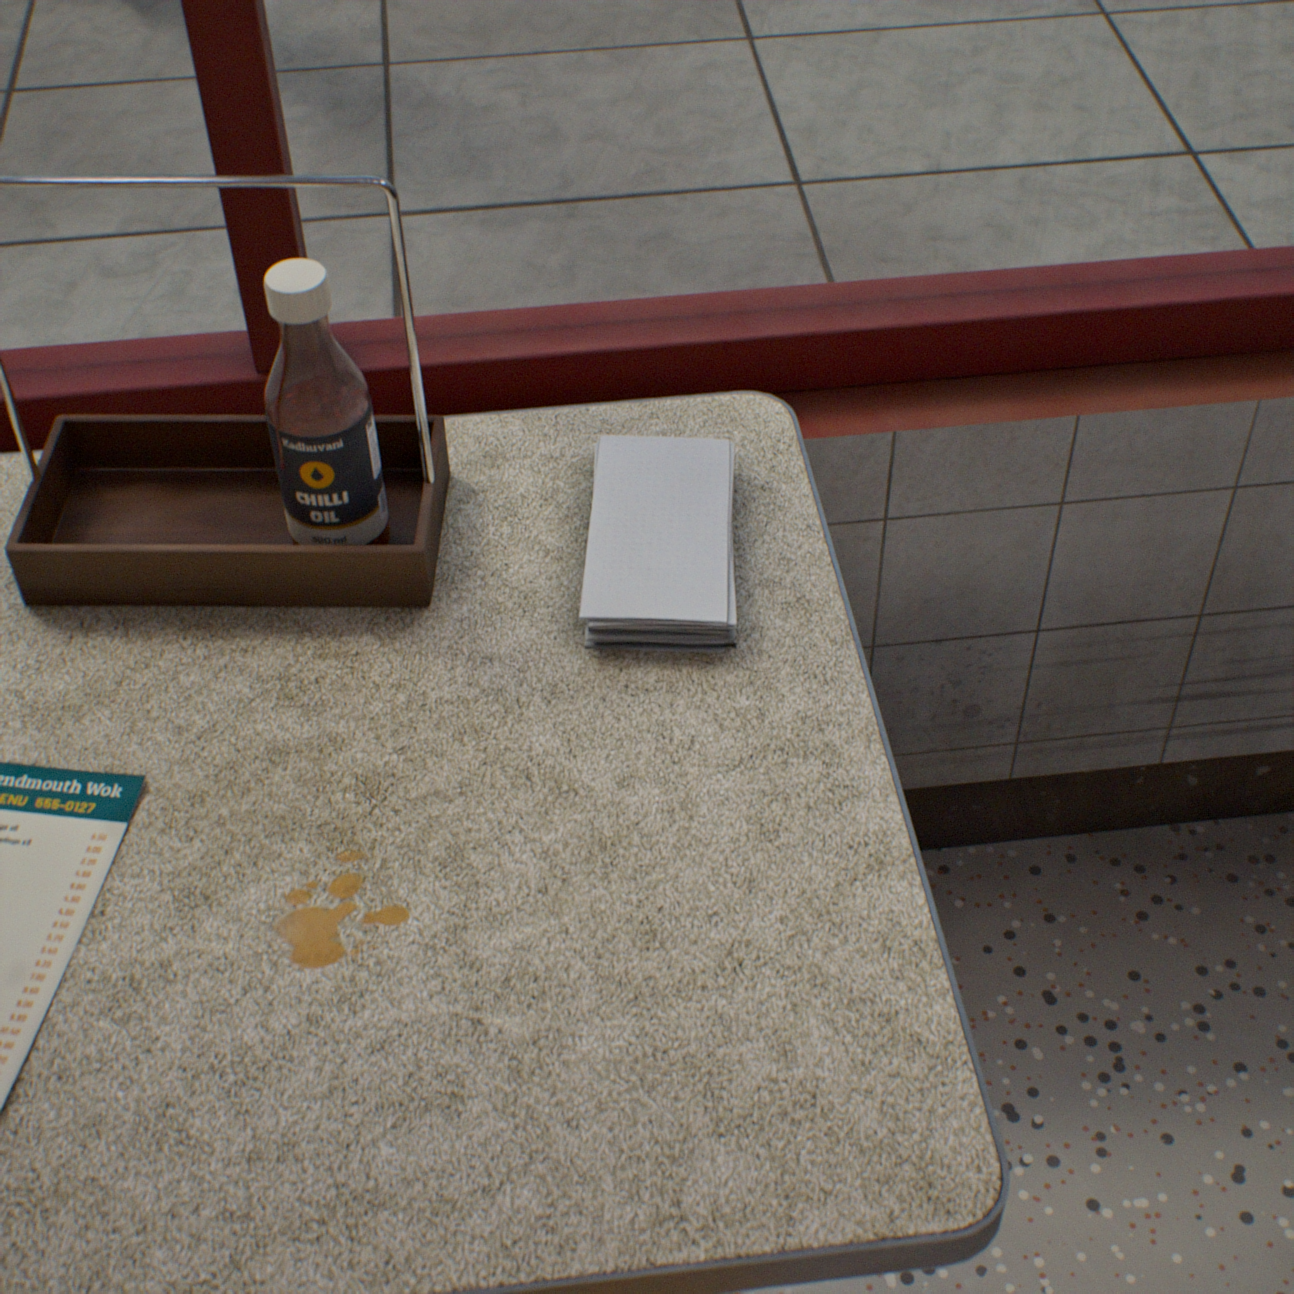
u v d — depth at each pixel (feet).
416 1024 2.915
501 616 3.557
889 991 2.947
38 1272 2.633
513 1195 2.708
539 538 3.712
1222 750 6.053
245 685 3.437
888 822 3.189
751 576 3.626
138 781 3.259
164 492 3.796
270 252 4.572
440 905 3.077
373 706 3.396
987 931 6.001
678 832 3.179
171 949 3.022
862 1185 2.712
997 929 6.006
